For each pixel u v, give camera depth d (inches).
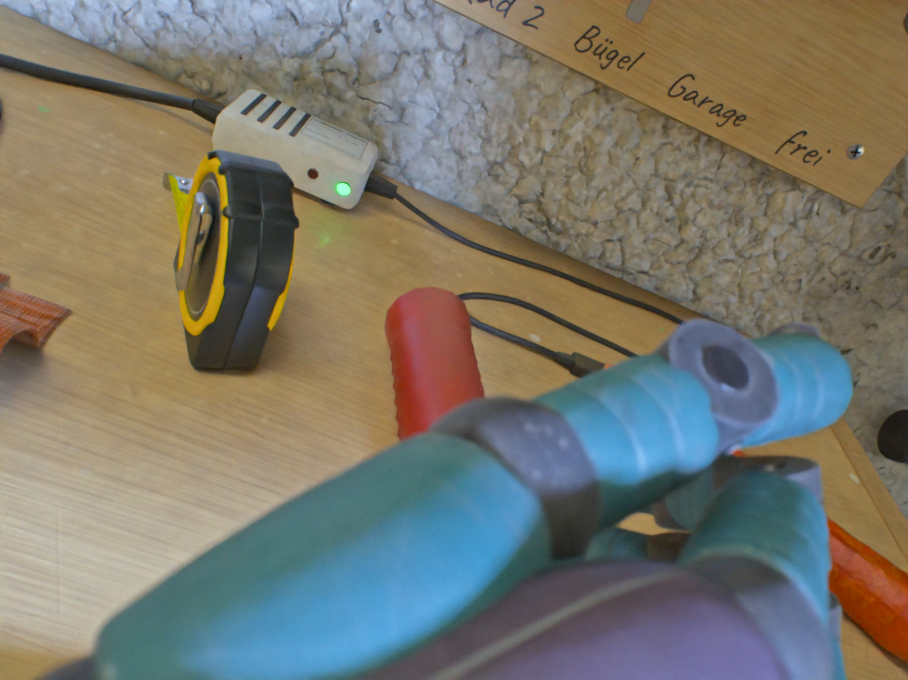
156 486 7.97
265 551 2.34
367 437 9.95
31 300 9.29
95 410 8.42
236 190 8.68
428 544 2.41
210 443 8.74
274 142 13.87
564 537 3.00
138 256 10.94
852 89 15.01
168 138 14.13
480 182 17.29
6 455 7.53
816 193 16.96
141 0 15.54
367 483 2.66
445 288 14.09
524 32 14.76
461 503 2.61
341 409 10.17
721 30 14.55
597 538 6.24
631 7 13.73
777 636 2.68
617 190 17.18
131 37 15.89
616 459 3.28
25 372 8.44
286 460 9.03
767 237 17.60
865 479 15.19
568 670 2.18
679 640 2.39
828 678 2.76
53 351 8.85
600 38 14.75
